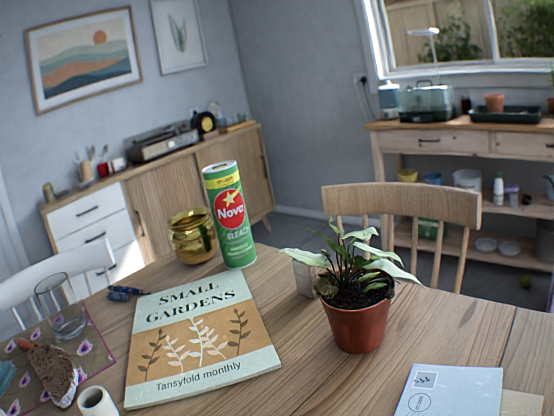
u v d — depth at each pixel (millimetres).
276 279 584
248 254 648
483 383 263
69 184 2019
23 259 1786
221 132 2465
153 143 2026
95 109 2101
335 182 2597
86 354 458
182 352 435
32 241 1842
